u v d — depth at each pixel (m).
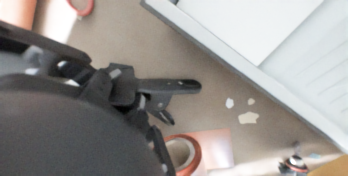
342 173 0.432
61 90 0.064
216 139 0.255
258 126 0.236
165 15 0.118
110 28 0.193
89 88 0.068
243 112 0.228
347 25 0.139
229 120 0.237
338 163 0.463
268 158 0.264
